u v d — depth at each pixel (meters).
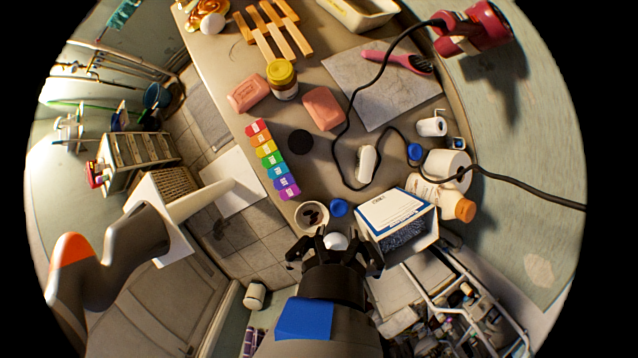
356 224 0.396
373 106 0.317
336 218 0.391
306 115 0.331
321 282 0.138
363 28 0.239
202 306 1.014
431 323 0.550
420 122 0.314
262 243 1.404
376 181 0.369
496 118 0.176
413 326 0.542
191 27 0.221
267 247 1.414
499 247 0.270
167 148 1.008
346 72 0.297
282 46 0.267
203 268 1.304
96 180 0.398
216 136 1.153
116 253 0.222
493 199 0.282
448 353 0.681
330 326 0.082
